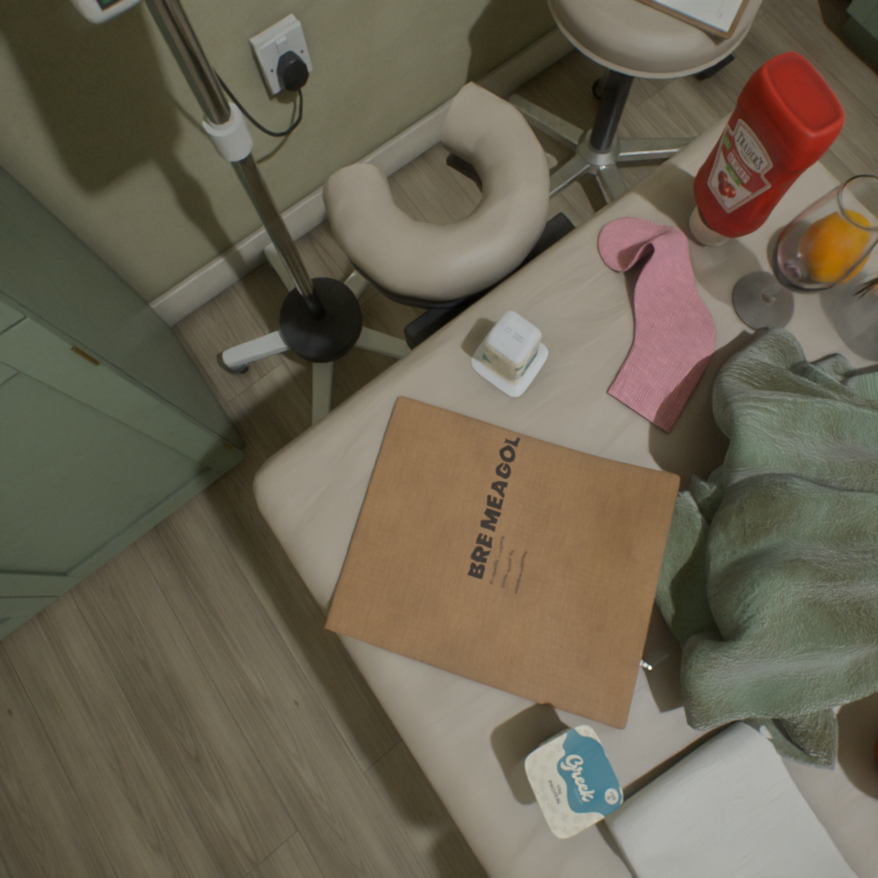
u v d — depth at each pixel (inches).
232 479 48.61
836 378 20.25
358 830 42.68
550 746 17.52
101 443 32.38
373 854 42.33
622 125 56.67
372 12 40.81
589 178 55.30
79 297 30.50
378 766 43.66
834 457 17.68
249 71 38.21
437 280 24.38
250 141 28.12
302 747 43.94
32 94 31.25
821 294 23.20
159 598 46.40
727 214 21.47
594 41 35.21
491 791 19.10
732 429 18.20
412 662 20.01
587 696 19.55
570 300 23.11
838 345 22.71
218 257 49.37
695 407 22.12
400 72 46.79
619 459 21.65
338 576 20.66
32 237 29.56
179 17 21.84
